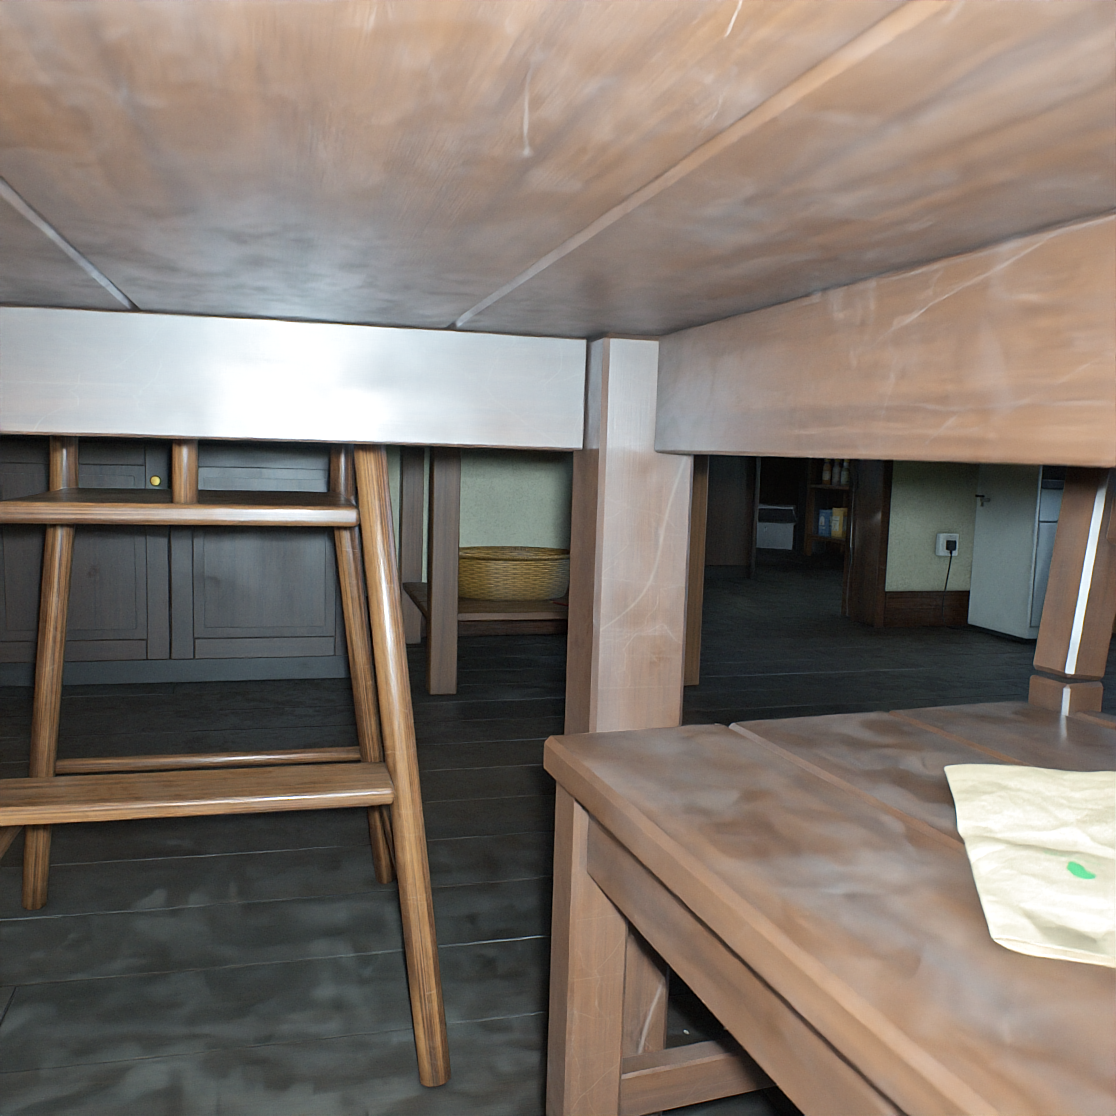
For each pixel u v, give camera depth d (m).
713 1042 0.660
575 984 0.591
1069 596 0.707
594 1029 0.599
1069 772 0.523
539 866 1.495
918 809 0.497
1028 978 0.332
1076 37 0.183
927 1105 0.282
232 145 0.270
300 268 0.460
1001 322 0.351
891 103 0.222
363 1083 0.962
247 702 2.385
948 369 0.380
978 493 3.734
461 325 0.657
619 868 0.538
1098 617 0.703
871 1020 0.310
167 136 0.263
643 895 0.508
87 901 1.321
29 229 0.384
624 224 0.352
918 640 3.514
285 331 0.647
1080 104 0.217
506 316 0.606
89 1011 1.064
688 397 0.626
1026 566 3.487
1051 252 0.327
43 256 0.442
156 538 2.443
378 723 1.355
